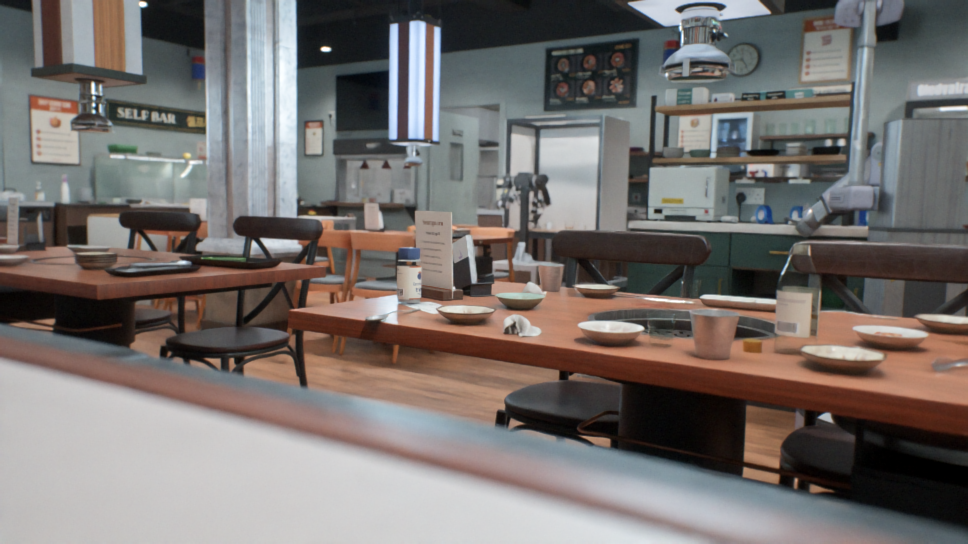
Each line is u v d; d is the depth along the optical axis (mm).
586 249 2257
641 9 1528
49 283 2122
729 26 7010
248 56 4989
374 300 1801
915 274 1794
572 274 2275
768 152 3847
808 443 1690
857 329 1376
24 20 7349
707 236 3752
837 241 1872
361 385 3986
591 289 1927
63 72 2536
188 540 224
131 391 393
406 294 1728
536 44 8115
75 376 422
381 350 4924
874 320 1661
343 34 9617
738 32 6970
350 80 9487
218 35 5133
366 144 9416
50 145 7596
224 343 2688
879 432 1158
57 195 7696
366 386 3967
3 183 7272
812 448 1657
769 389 1083
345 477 276
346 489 264
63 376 421
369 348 4982
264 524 235
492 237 5213
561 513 248
